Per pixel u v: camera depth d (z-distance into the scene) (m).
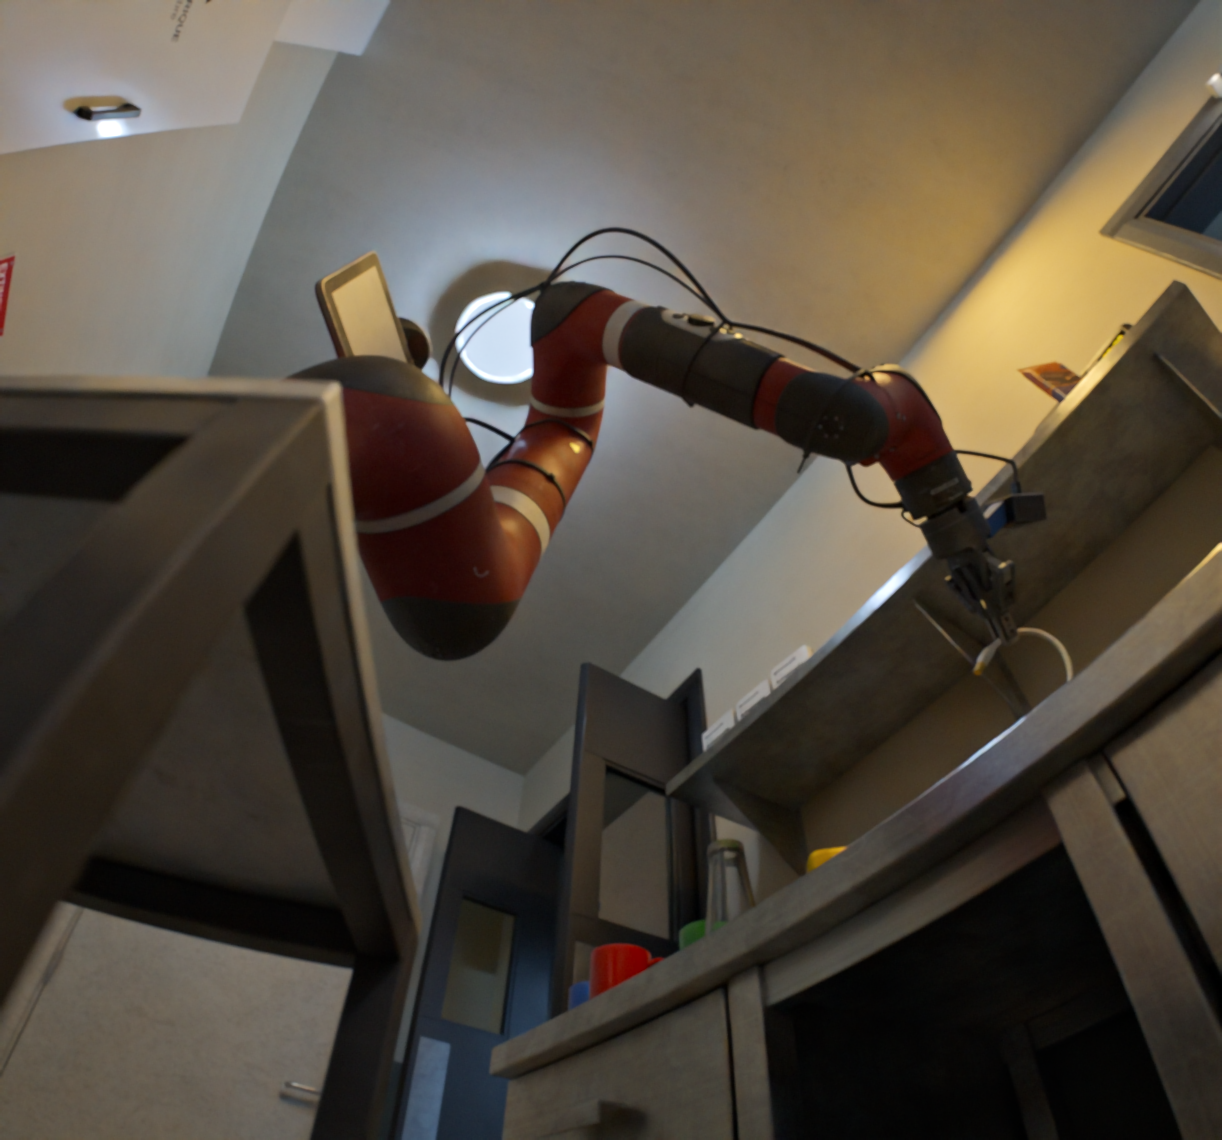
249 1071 1.553
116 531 0.151
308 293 1.812
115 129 0.732
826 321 1.828
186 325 1.605
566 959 1.242
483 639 0.653
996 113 1.476
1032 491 0.965
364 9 1.299
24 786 0.096
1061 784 0.414
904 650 1.147
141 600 0.133
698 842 1.626
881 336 1.842
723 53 1.452
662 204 1.672
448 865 2.154
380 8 1.367
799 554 1.897
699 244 1.728
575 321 0.842
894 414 0.689
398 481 0.540
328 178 1.634
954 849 0.470
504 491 0.764
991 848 0.446
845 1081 0.580
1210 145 1.101
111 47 0.624
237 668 0.296
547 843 2.444
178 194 1.197
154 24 0.666
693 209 1.676
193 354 1.756
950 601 1.086
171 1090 1.400
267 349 1.905
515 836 2.389
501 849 2.316
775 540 2.053
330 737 0.273
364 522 0.568
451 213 1.693
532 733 2.780
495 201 1.676
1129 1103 0.585
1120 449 0.917
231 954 1.761
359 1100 0.322
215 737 0.325
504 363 1.850
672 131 1.566
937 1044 0.678
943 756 1.136
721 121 1.547
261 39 0.920
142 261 1.214
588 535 2.245
